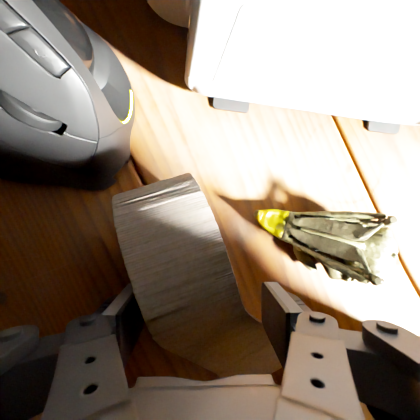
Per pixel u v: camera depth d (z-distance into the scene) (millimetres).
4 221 153
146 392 54
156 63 172
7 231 153
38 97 111
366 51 107
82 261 159
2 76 106
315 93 148
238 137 178
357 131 192
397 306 190
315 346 60
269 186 180
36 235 156
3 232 153
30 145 128
